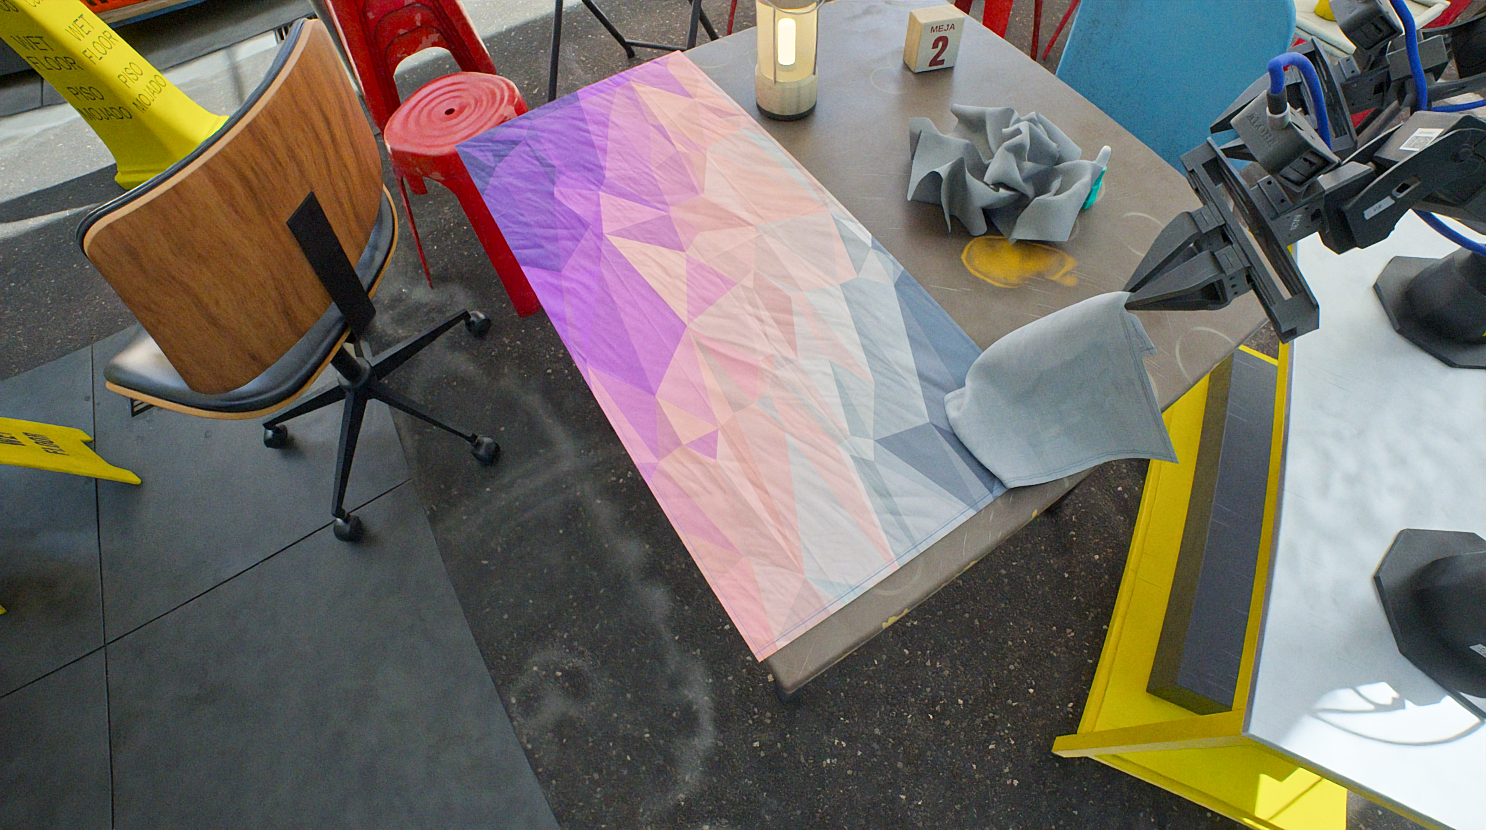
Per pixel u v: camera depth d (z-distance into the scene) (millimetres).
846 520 565
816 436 602
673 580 1285
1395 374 797
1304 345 822
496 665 1206
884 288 680
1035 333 538
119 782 1087
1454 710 598
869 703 1169
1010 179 667
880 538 556
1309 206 362
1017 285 682
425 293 1636
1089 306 482
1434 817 555
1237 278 401
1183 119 960
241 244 753
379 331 1583
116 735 1125
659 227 725
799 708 1168
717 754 1131
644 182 759
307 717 1146
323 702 1161
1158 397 616
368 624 1237
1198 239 423
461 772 1108
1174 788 954
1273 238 376
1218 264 398
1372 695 607
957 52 846
